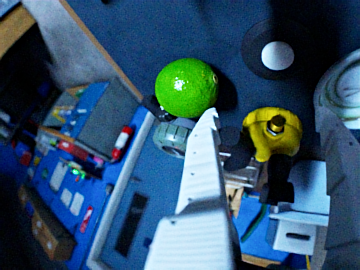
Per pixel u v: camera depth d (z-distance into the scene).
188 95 0.123
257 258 0.909
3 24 0.908
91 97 1.765
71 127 1.619
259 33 0.099
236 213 0.518
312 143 0.199
